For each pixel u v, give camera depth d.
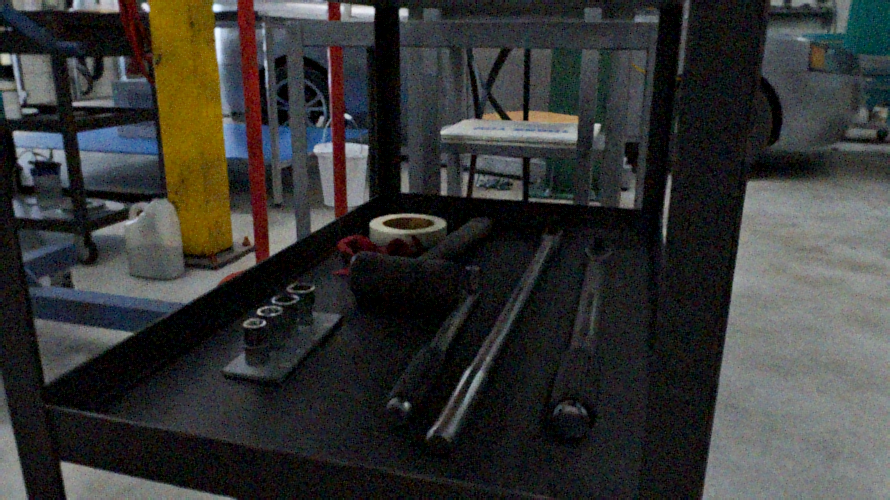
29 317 0.491
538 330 0.712
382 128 1.147
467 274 0.778
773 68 3.778
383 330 0.709
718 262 0.320
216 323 0.716
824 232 2.919
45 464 0.488
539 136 1.841
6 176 0.463
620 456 0.495
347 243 0.887
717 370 0.334
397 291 0.760
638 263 0.933
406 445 0.507
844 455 1.320
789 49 3.737
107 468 0.475
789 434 1.392
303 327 0.700
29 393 0.472
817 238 2.826
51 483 0.492
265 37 3.045
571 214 1.102
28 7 8.264
